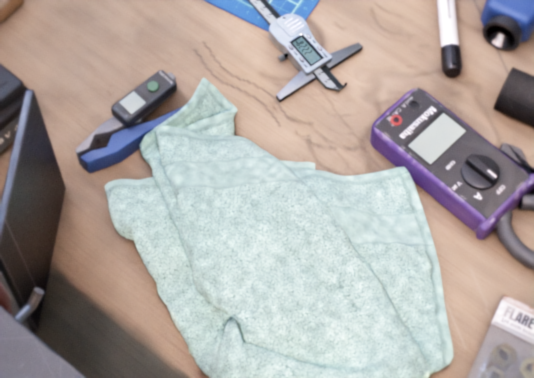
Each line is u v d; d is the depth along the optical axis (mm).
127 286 895
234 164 906
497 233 907
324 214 873
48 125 969
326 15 1033
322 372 804
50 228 890
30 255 829
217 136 947
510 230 901
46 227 875
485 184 907
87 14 1029
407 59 1010
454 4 1025
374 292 854
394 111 945
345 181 938
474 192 908
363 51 1013
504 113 970
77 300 888
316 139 966
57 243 913
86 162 927
